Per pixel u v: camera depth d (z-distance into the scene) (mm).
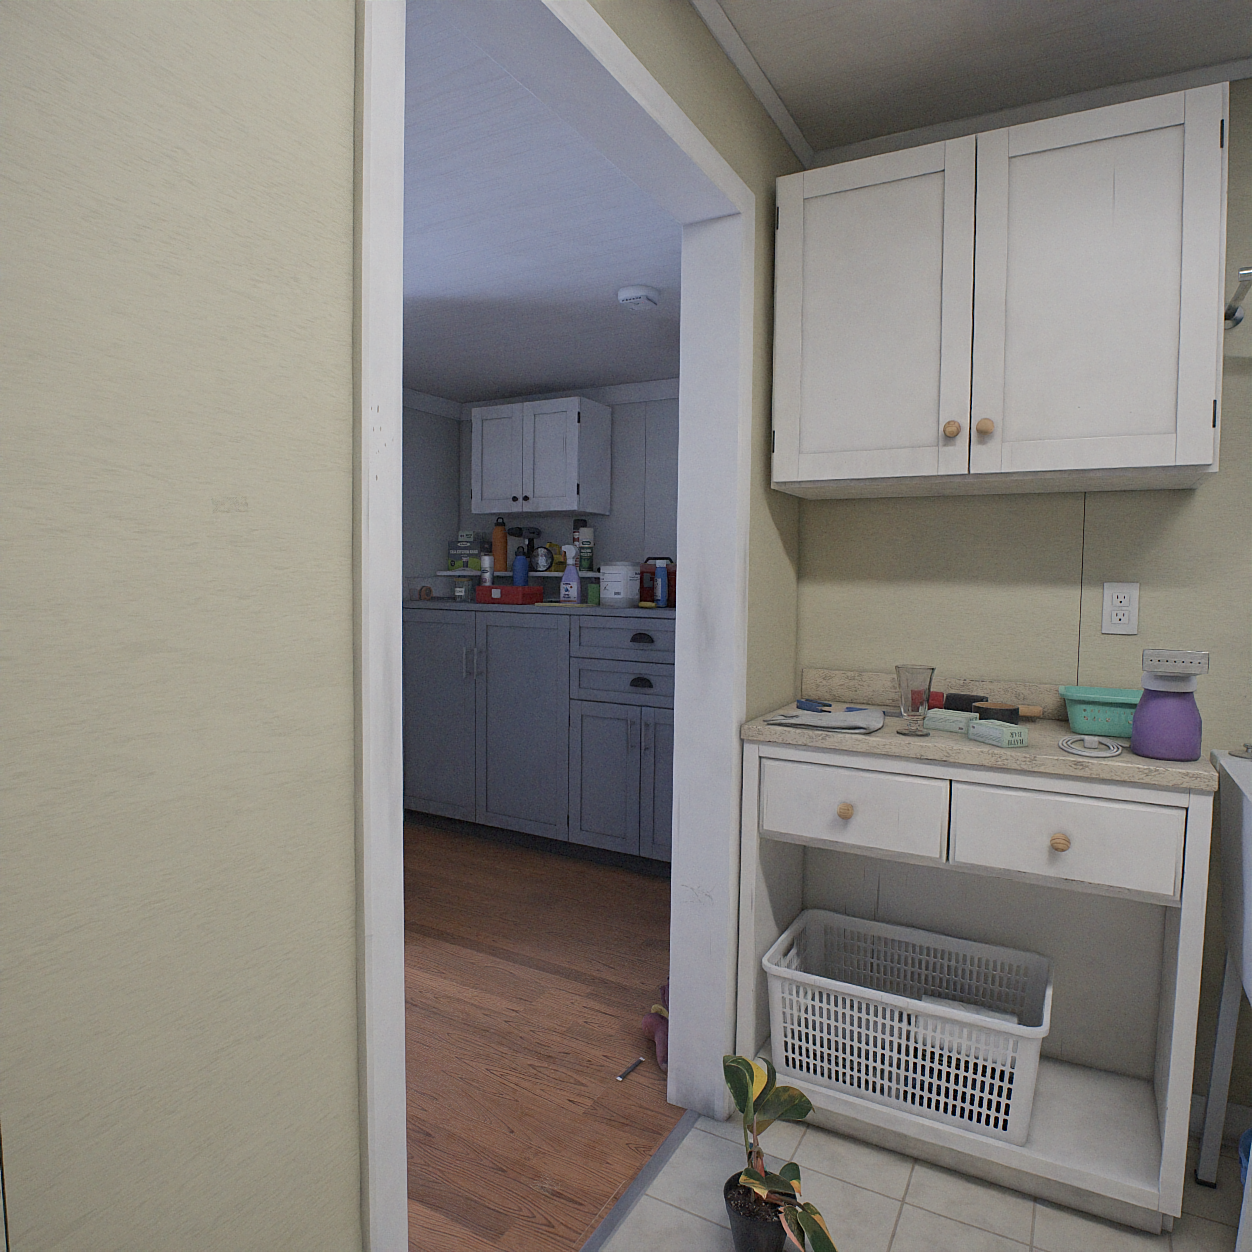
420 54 1353
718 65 1594
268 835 762
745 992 1799
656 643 3225
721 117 1615
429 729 3826
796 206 1790
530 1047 2093
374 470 838
